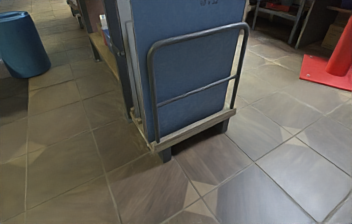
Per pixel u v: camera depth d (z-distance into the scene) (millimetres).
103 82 1348
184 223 655
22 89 1293
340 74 1339
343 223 647
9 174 804
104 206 701
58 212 686
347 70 1323
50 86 1317
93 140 944
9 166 834
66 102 1178
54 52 1750
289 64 1523
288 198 715
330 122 1020
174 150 892
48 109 1128
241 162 838
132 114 913
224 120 910
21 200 720
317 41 1884
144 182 772
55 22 2468
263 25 2278
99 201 715
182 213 680
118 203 709
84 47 1830
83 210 691
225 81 769
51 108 1135
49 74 1443
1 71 1489
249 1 2156
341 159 842
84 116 1078
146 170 813
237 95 1218
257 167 818
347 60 1277
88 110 1118
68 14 2759
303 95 1207
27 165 840
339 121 1025
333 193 727
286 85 1295
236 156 862
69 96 1226
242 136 952
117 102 1172
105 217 672
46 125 1026
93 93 1248
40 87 1309
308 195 723
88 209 693
